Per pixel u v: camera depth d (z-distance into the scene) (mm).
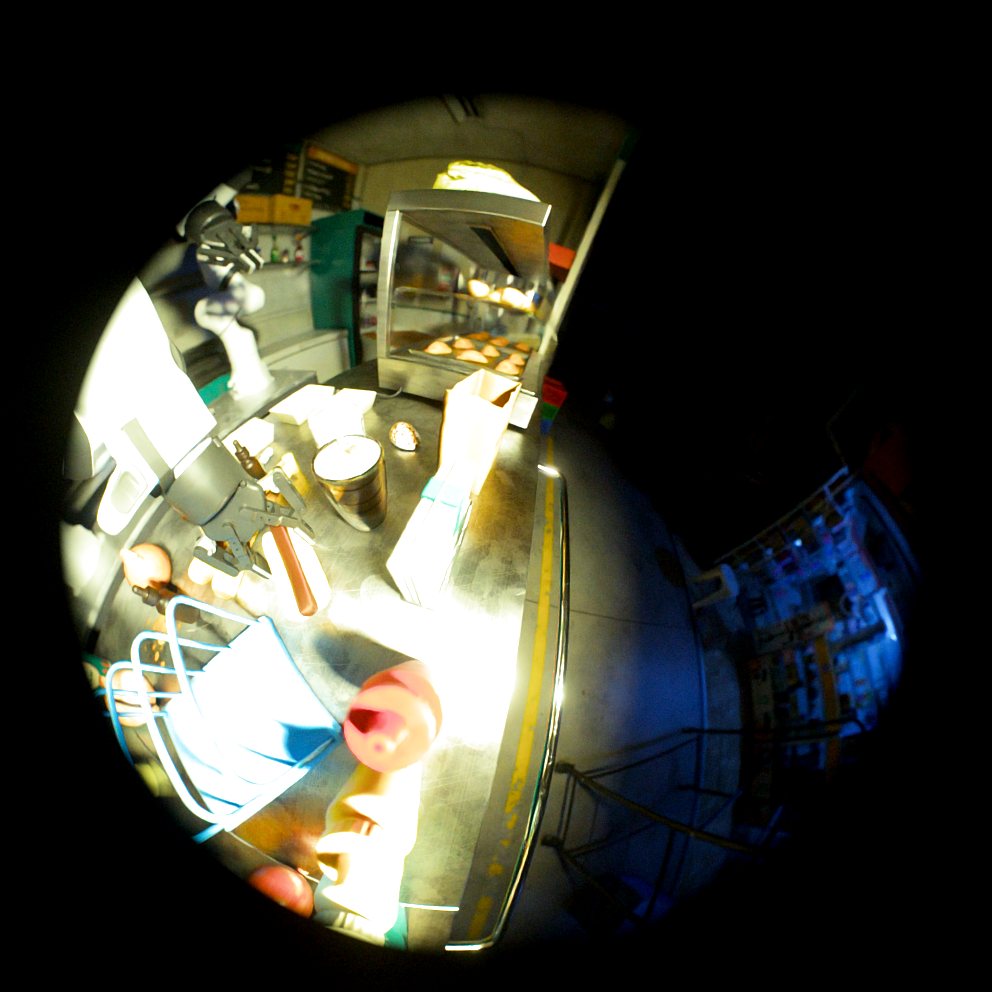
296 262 524
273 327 838
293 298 825
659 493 2639
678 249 991
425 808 103
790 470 1149
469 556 299
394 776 82
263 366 410
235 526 122
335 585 220
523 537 345
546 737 219
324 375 1271
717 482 2444
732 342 1867
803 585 1419
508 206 144
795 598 1546
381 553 263
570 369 5828
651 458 3409
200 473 72
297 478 282
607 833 392
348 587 225
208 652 101
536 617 1177
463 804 115
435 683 126
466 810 111
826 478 696
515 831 424
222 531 108
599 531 1758
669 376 3899
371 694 74
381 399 481
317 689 148
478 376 330
